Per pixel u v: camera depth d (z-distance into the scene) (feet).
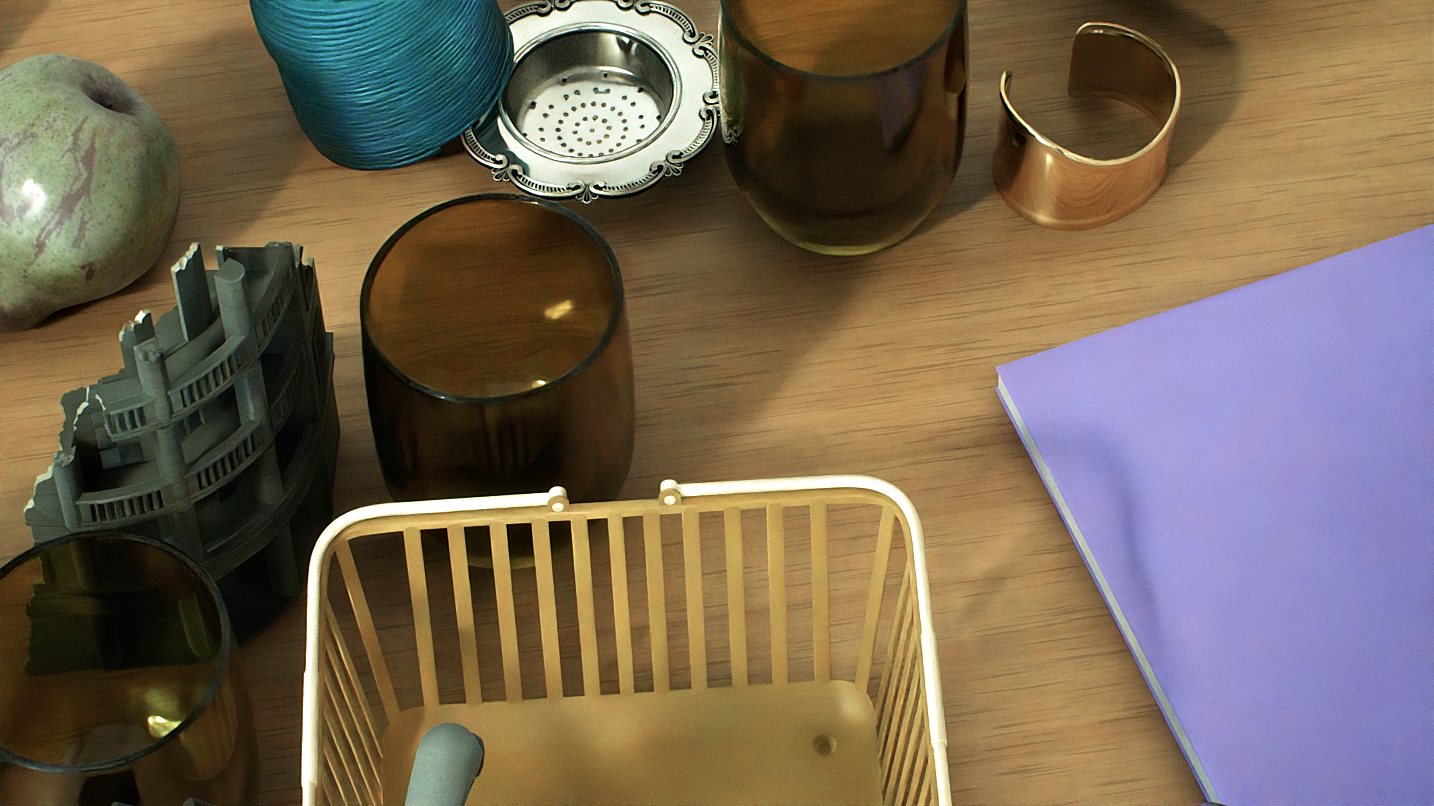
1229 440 3.700
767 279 3.896
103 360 3.858
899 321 3.855
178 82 4.102
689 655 3.603
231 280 3.325
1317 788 3.444
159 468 3.427
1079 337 3.833
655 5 4.068
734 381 3.812
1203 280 3.876
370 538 3.703
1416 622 3.556
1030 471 3.728
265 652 3.622
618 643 3.484
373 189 3.993
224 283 3.328
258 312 3.393
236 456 3.455
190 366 3.400
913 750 3.289
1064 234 3.921
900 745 3.348
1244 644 3.547
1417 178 3.954
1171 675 3.528
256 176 4.011
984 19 4.120
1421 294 3.809
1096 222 3.919
